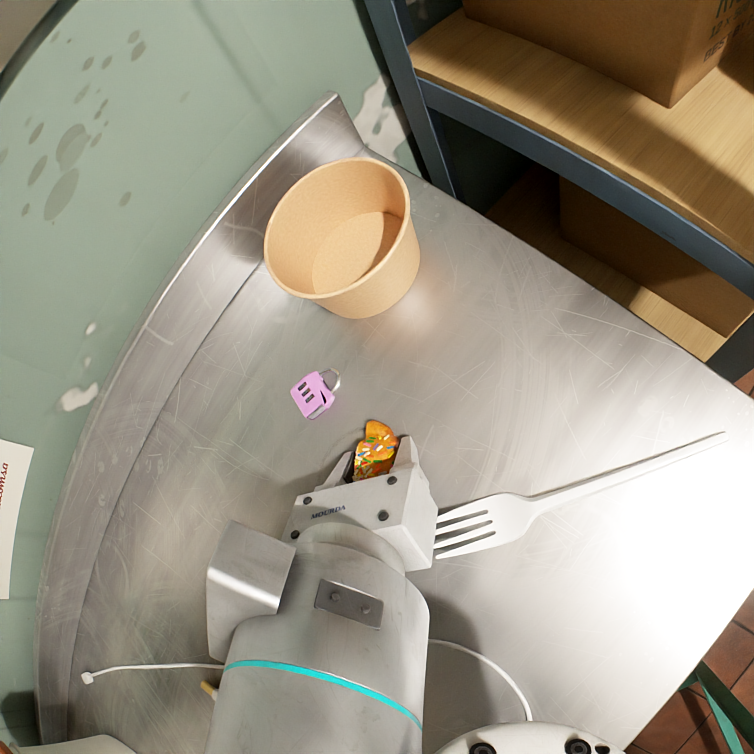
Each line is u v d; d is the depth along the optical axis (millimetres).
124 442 336
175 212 304
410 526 268
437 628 344
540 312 390
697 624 346
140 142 229
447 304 391
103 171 211
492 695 334
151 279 318
